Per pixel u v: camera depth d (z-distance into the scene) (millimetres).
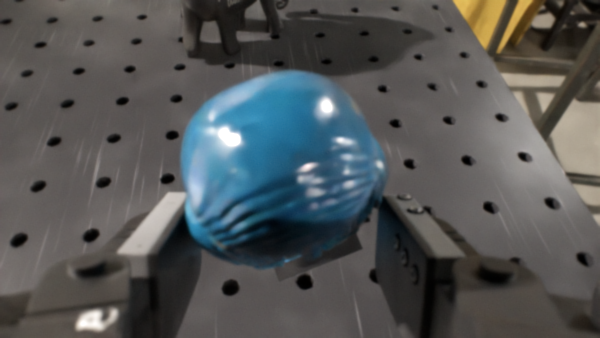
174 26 507
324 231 57
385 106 423
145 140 388
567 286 304
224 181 52
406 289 84
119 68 454
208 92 432
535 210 345
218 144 52
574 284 305
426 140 394
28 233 324
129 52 472
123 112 411
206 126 55
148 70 453
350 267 311
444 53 481
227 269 308
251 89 56
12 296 66
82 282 60
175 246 84
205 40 489
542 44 1962
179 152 379
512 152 386
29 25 503
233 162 51
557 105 1083
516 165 376
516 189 359
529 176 368
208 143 54
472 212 343
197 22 436
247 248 57
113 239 87
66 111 410
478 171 371
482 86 456
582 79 1019
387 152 383
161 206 94
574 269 312
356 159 54
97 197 347
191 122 59
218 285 300
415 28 513
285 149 50
